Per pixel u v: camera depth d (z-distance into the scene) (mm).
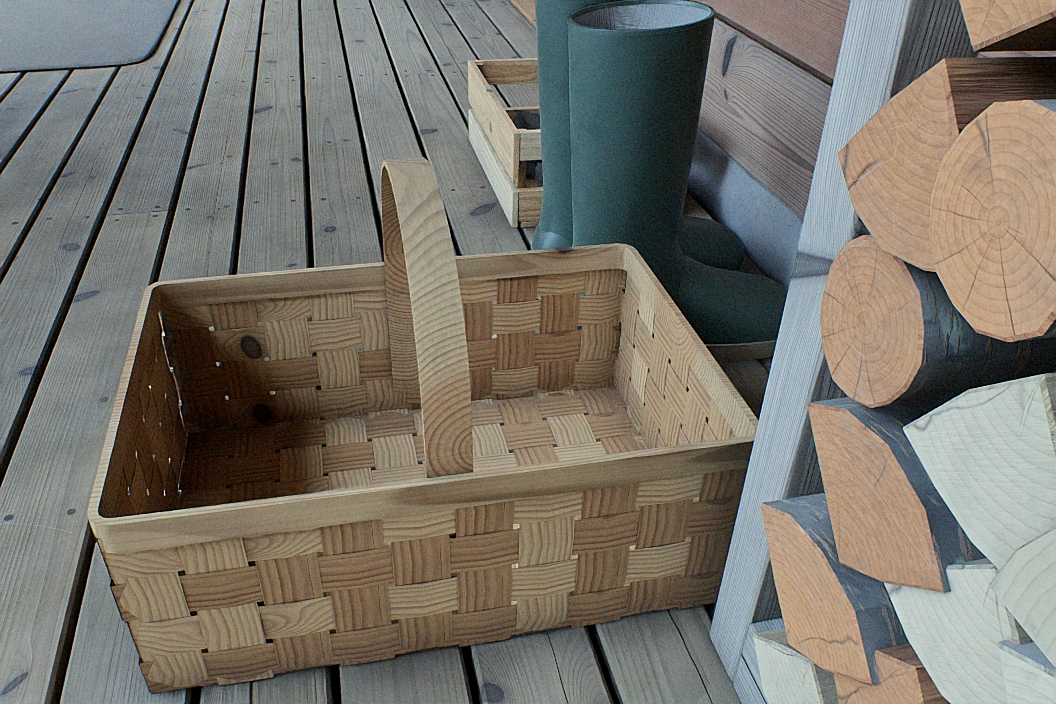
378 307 806
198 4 2354
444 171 1407
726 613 622
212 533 528
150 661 582
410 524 564
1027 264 266
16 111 1608
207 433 837
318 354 821
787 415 505
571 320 865
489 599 623
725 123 1274
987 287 284
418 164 615
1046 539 273
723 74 1262
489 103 1302
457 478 551
